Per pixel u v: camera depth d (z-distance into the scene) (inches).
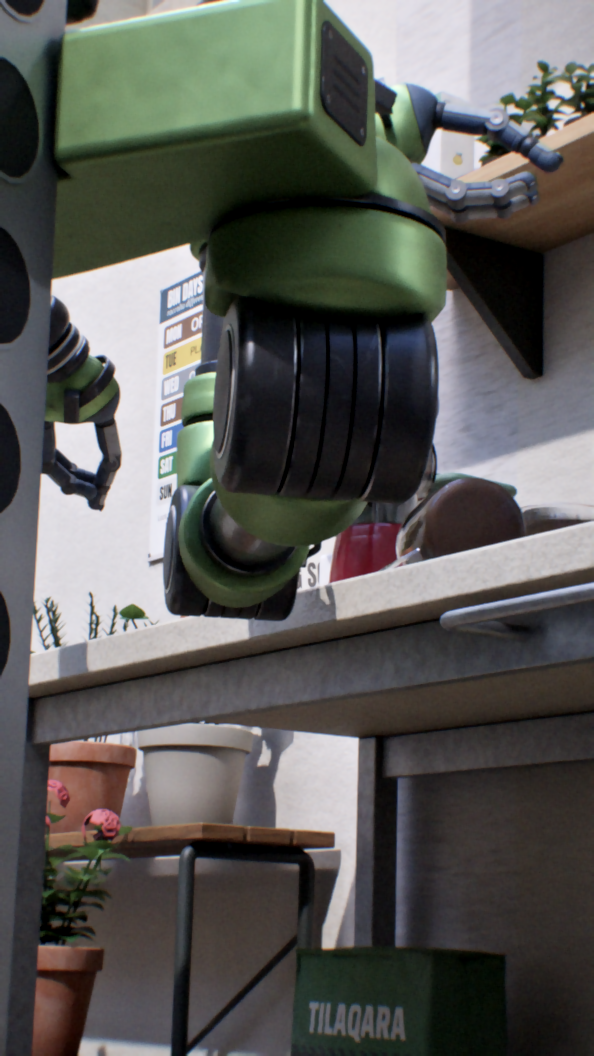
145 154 42.19
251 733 100.89
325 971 84.33
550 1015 83.46
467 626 55.59
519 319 89.47
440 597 57.81
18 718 40.55
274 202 44.42
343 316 44.43
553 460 88.36
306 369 43.67
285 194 44.09
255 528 48.72
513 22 95.54
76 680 76.67
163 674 73.63
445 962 79.28
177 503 58.82
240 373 43.59
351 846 96.64
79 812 108.18
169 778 98.91
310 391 43.64
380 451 44.25
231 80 41.30
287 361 43.64
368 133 43.29
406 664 61.41
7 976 39.64
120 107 42.36
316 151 41.73
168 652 70.28
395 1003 80.00
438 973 78.86
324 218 43.99
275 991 100.19
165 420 117.60
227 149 41.77
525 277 90.09
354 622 61.76
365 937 90.28
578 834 83.58
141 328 122.30
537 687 74.71
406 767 90.21
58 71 43.31
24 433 41.44
